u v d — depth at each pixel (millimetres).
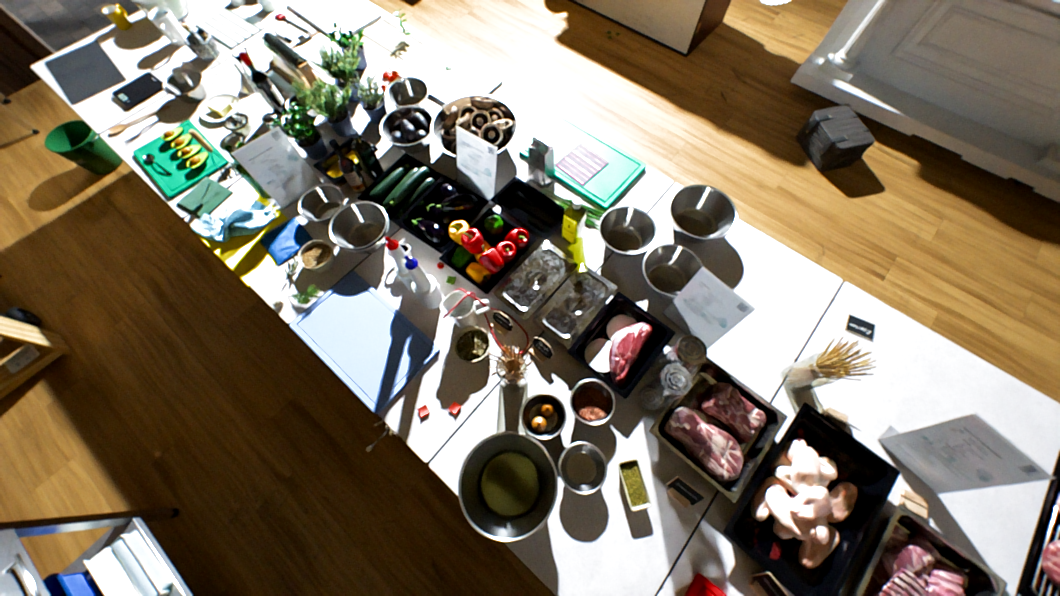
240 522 1979
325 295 1633
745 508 1309
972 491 1321
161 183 1894
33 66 2270
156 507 2014
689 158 2869
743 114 3033
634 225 1743
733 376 1423
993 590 1161
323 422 2166
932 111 2735
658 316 1590
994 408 1426
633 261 1694
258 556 1919
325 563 1902
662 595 1221
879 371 1486
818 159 2764
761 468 1359
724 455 1321
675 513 1309
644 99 3119
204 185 1893
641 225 1719
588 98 3135
